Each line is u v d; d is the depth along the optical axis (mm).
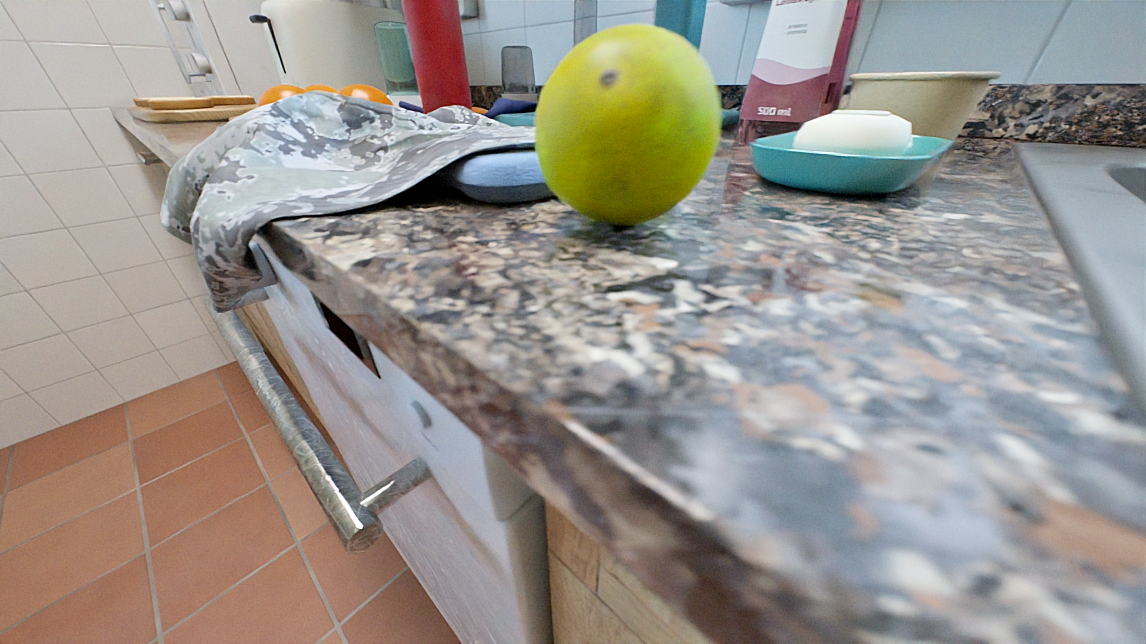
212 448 1165
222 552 905
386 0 960
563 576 219
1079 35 356
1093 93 352
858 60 461
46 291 1121
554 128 129
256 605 813
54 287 1129
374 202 179
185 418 1271
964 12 394
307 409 1303
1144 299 98
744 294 110
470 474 184
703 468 60
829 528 52
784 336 91
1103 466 60
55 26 976
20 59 957
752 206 187
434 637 764
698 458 62
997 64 393
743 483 58
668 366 82
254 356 365
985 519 53
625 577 169
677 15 436
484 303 106
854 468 60
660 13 448
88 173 1099
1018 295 108
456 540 302
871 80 281
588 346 88
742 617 55
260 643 757
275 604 814
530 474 87
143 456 1141
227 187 194
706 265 127
